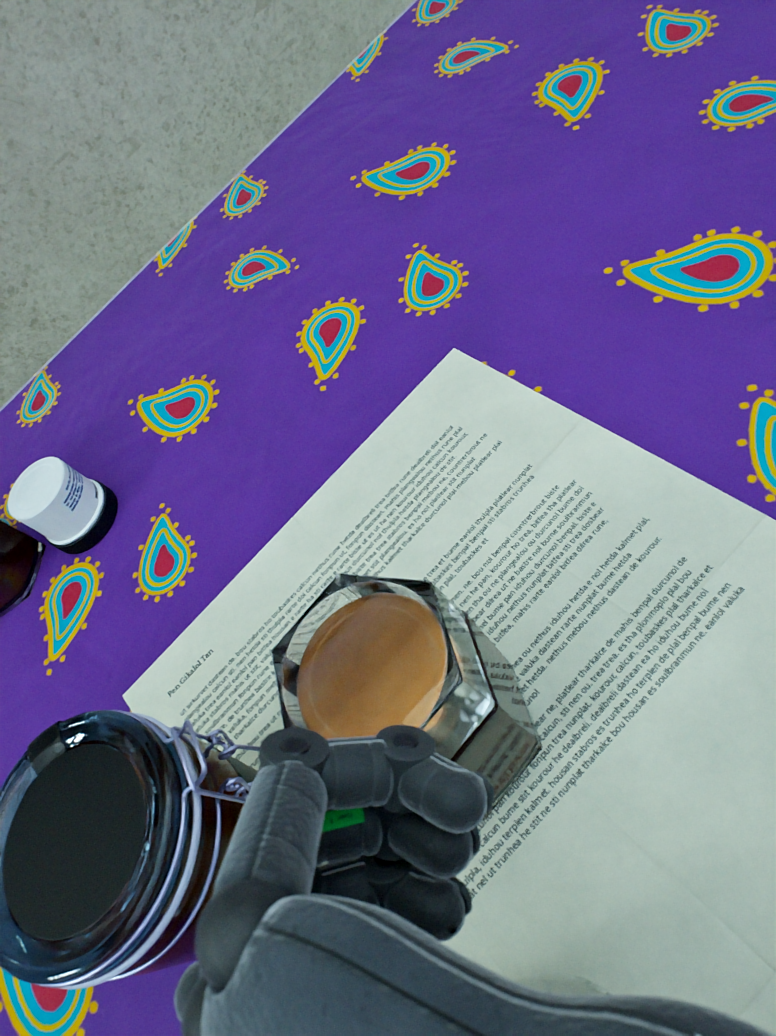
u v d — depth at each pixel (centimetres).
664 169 43.5
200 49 67.2
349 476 42.3
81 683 43.4
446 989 10.1
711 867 26.1
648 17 51.2
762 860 25.6
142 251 74.3
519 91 53.3
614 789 28.6
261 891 12.2
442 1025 9.7
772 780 26.6
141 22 63.1
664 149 44.3
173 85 67.5
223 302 56.3
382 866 18.1
